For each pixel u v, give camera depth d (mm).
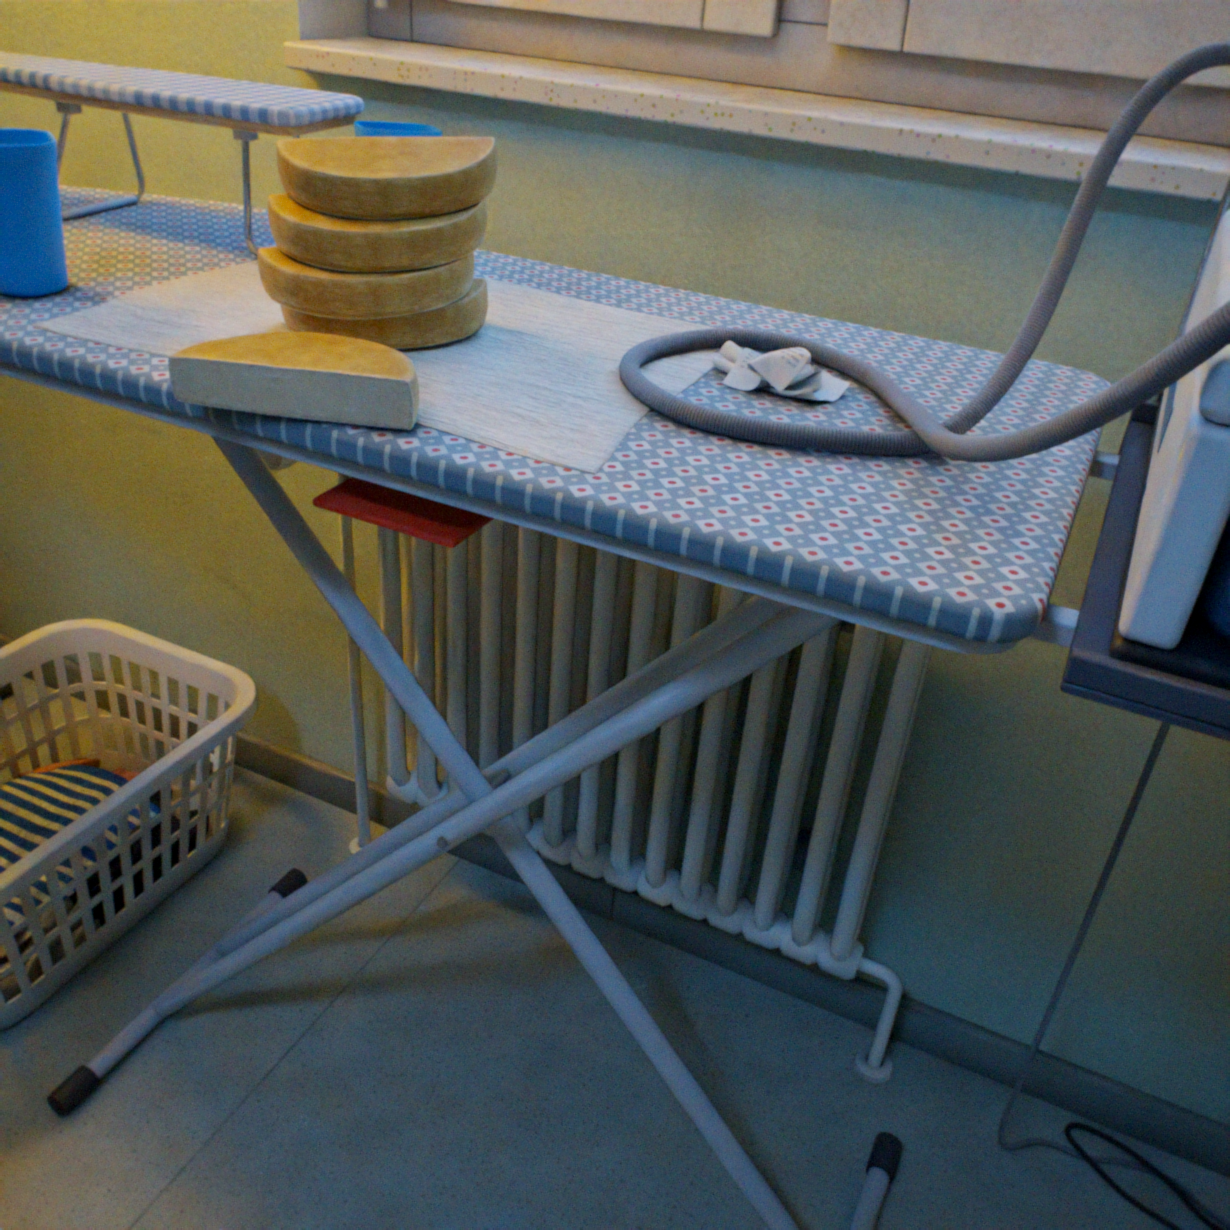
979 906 1263
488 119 1103
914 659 1051
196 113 851
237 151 1250
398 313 702
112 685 1632
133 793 1312
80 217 971
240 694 1487
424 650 1333
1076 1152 1270
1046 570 534
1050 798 1164
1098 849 1165
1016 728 1145
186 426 679
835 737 1130
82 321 736
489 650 1285
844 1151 1258
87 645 1610
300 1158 1206
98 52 1274
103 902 1374
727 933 1441
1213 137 944
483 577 1240
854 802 1275
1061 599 1065
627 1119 1273
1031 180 919
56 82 888
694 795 1247
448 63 1068
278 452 655
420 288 699
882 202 977
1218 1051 1210
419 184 677
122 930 1431
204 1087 1270
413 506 667
